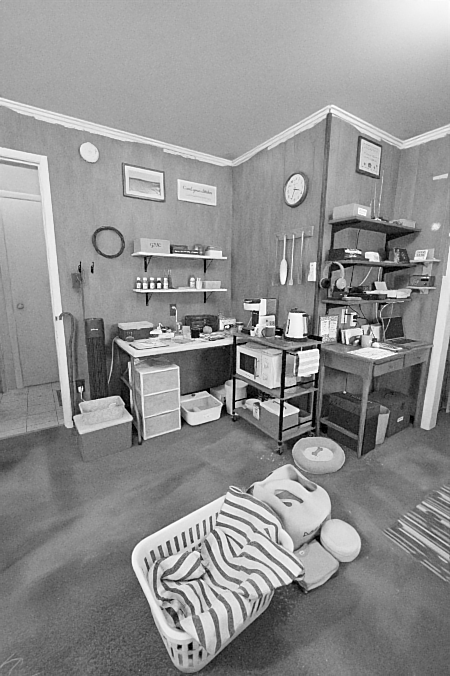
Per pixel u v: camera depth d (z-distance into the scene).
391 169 2.427
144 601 1.142
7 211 2.990
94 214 2.300
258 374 2.246
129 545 1.381
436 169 2.253
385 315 2.691
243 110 1.990
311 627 1.063
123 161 2.350
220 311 2.794
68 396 2.402
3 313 3.108
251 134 2.320
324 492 1.451
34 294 3.232
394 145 2.395
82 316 2.372
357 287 2.288
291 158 2.256
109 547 1.369
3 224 2.989
